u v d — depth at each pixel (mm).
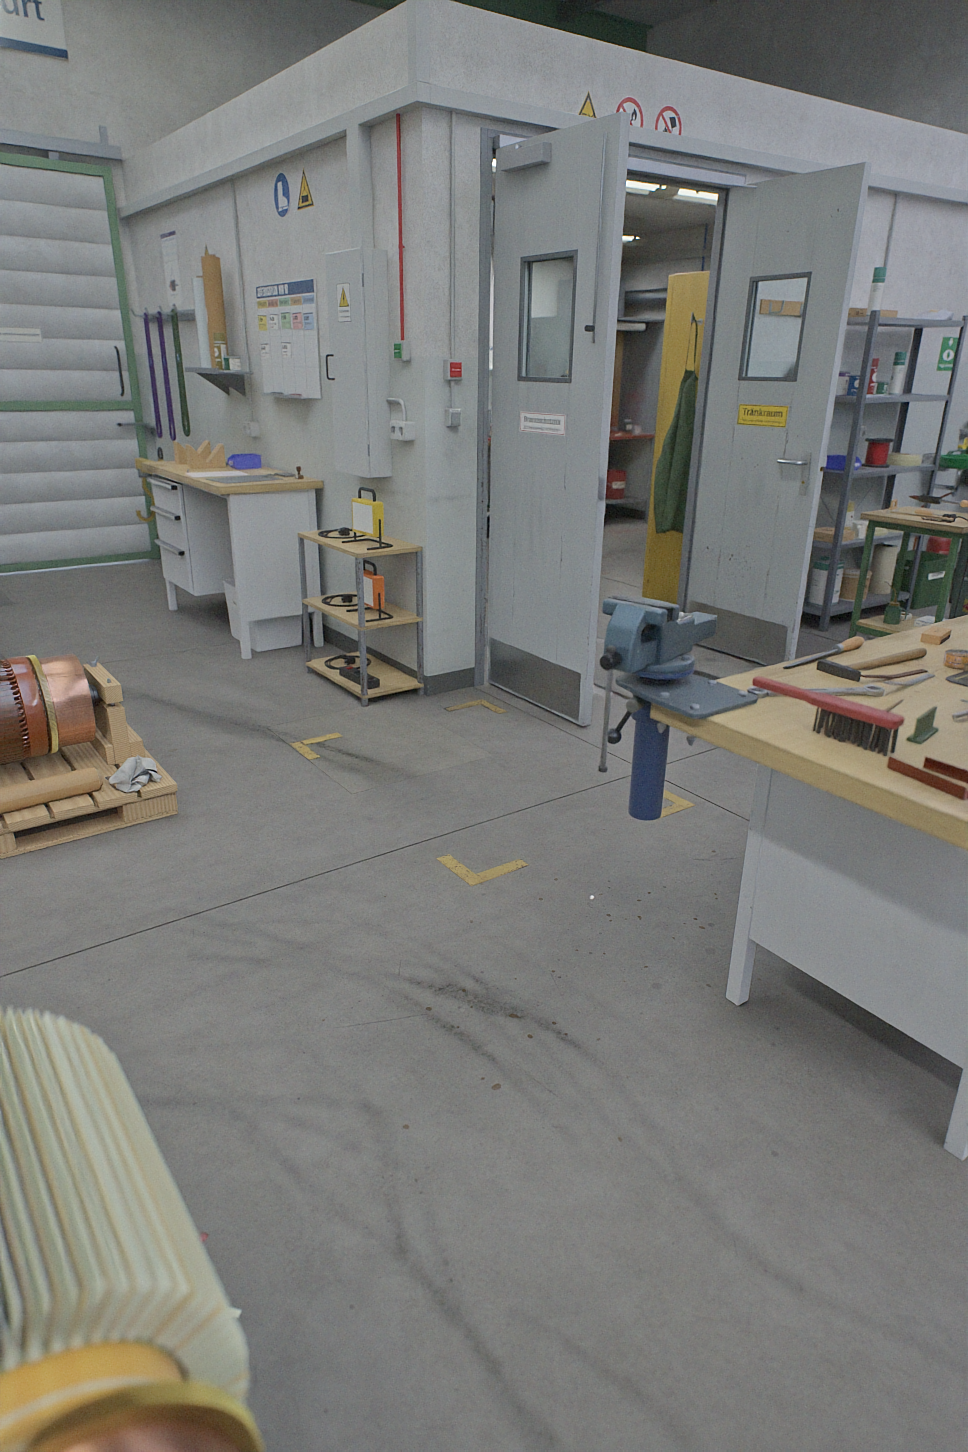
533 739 3857
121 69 6136
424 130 3495
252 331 5117
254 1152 1832
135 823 3105
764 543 4664
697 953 2465
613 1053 2104
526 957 2438
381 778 3476
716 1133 1892
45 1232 806
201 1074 2029
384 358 3992
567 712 4030
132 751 3283
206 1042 2123
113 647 5011
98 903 2658
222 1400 746
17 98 5872
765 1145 1865
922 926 1804
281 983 2325
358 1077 2024
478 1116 1924
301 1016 2209
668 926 2582
